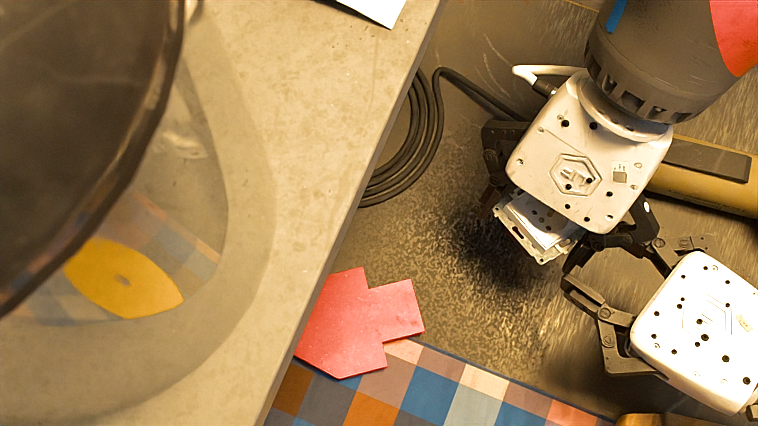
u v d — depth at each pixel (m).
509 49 0.887
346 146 0.395
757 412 0.571
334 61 0.408
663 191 0.805
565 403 0.772
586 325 0.796
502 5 0.904
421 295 0.805
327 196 0.387
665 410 0.771
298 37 0.413
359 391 0.776
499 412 0.770
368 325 0.775
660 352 0.592
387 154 0.851
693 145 0.779
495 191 0.650
